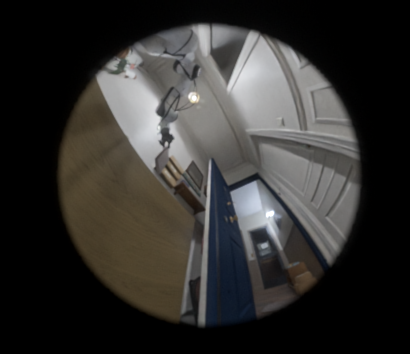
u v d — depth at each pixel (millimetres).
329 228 371
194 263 530
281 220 1568
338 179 306
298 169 759
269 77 399
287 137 626
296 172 804
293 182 899
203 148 2375
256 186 2985
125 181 179
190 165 1362
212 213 580
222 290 211
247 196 3217
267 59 287
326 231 393
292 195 936
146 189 233
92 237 67
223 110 1900
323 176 450
